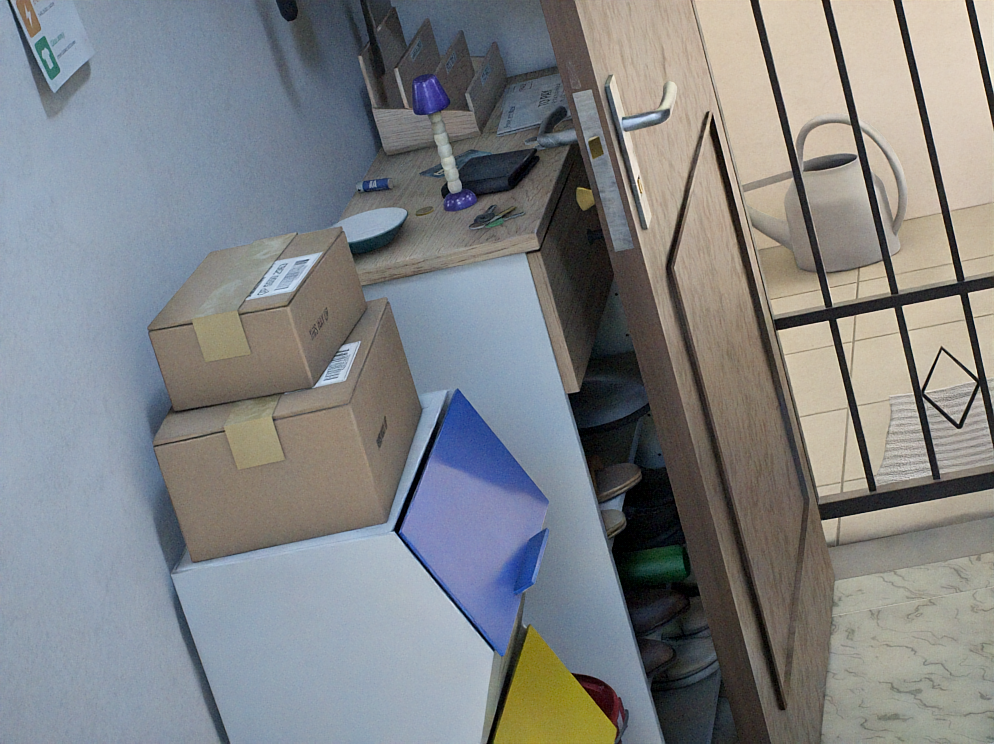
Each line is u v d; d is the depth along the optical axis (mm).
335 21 3552
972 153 5407
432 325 3174
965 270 5134
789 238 5373
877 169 5452
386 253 3181
